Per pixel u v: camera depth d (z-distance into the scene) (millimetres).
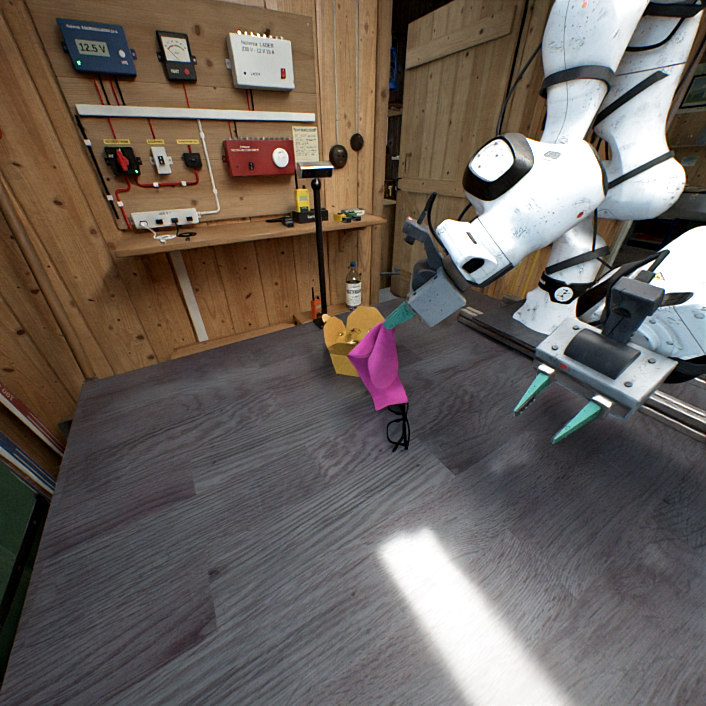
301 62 1070
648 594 364
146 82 916
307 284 1517
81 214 999
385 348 542
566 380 366
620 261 3884
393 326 525
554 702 294
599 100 428
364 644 332
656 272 359
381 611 356
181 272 1212
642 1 366
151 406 661
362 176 1388
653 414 600
